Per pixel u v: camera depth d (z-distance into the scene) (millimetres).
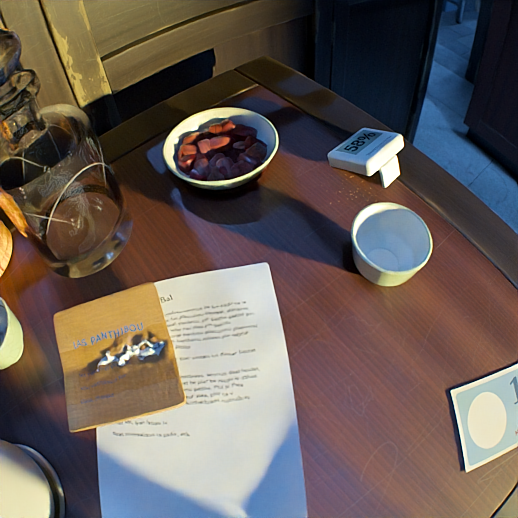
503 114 1134
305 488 225
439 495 206
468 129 1393
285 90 448
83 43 404
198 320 299
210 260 328
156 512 220
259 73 474
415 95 1082
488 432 223
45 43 368
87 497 225
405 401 250
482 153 1369
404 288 299
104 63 453
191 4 478
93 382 270
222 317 299
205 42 530
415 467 222
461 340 269
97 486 231
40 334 301
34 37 351
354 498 216
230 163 355
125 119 561
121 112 547
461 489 204
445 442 228
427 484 213
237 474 234
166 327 291
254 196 360
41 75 397
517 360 251
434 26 846
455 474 212
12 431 253
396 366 266
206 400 265
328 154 362
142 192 376
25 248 353
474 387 245
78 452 245
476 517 187
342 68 760
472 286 292
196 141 376
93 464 240
